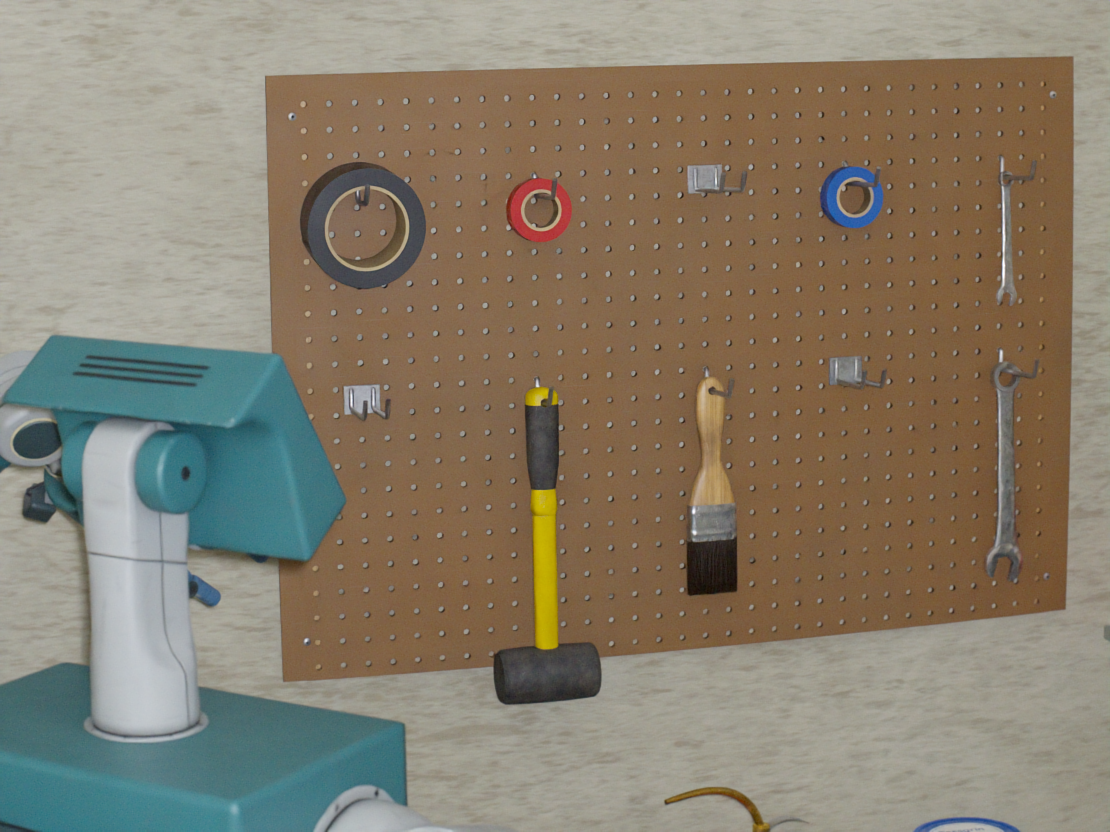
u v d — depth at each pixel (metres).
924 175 2.536
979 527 2.582
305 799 1.465
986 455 2.578
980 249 2.558
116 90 2.354
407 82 2.397
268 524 1.557
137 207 2.367
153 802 1.434
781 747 2.573
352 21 2.404
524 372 2.448
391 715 2.466
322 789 1.481
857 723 2.592
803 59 2.519
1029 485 2.593
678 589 2.505
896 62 2.519
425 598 2.441
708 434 2.475
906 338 2.545
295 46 2.393
